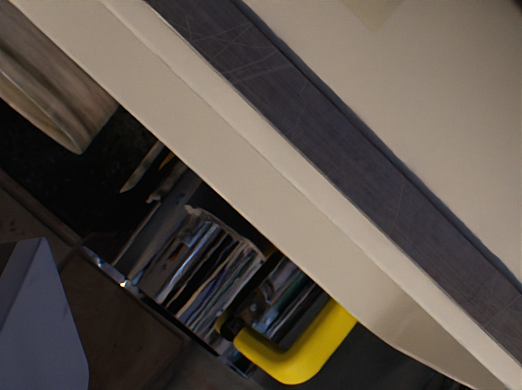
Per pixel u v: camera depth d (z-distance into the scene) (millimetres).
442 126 333
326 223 436
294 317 494
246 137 308
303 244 433
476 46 333
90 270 782
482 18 332
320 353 451
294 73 308
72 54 383
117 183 768
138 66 394
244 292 470
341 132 317
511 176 346
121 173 768
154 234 466
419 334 441
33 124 732
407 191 329
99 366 799
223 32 297
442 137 333
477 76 335
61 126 598
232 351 476
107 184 764
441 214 335
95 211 764
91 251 515
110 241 472
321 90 314
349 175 321
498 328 351
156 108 400
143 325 809
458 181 338
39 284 146
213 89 301
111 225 477
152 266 463
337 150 318
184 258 464
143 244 466
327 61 313
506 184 345
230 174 416
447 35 328
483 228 344
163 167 478
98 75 388
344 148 318
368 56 319
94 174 759
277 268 475
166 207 469
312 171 317
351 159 320
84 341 790
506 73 339
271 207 425
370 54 319
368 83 320
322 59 313
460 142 336
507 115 341
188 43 294
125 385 811
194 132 407
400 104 325
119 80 392
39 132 735
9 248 148
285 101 308
